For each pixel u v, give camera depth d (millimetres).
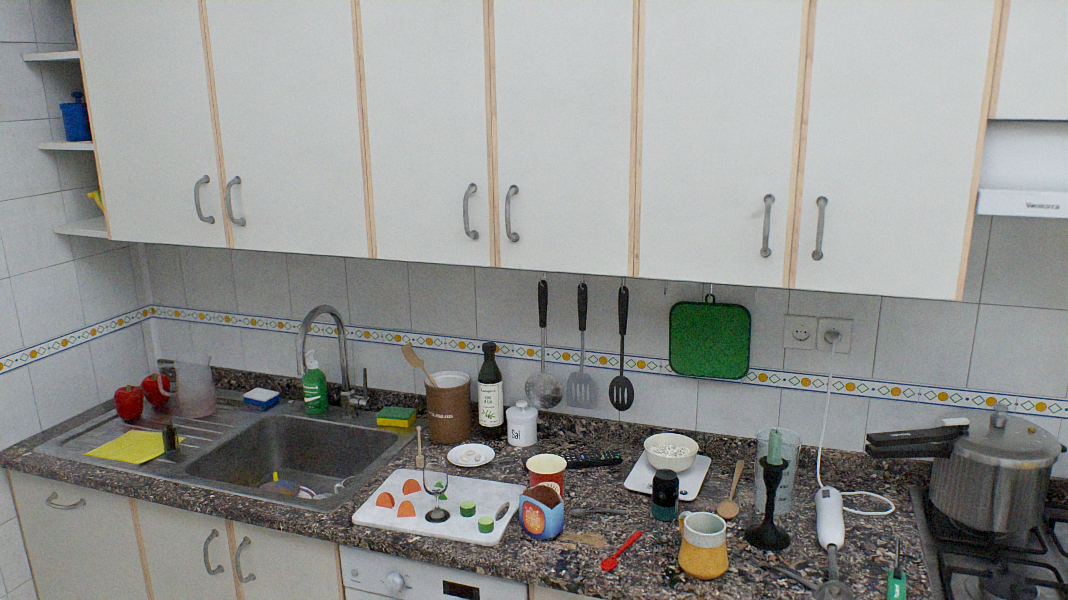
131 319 2393
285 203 1779
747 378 1873
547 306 1999
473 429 2116
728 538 1600
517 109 1535
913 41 1275
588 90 1478
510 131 1552
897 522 1643
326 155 1709
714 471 1873
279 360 2345
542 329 1953
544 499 1578
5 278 1990
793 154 1386
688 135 1439
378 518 1671
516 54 1506
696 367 1844
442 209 1649
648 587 1450
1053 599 1377
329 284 2208
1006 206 1286
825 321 1764
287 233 1800
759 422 1894
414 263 2096
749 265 1466
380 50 1598
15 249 2009
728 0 1353
